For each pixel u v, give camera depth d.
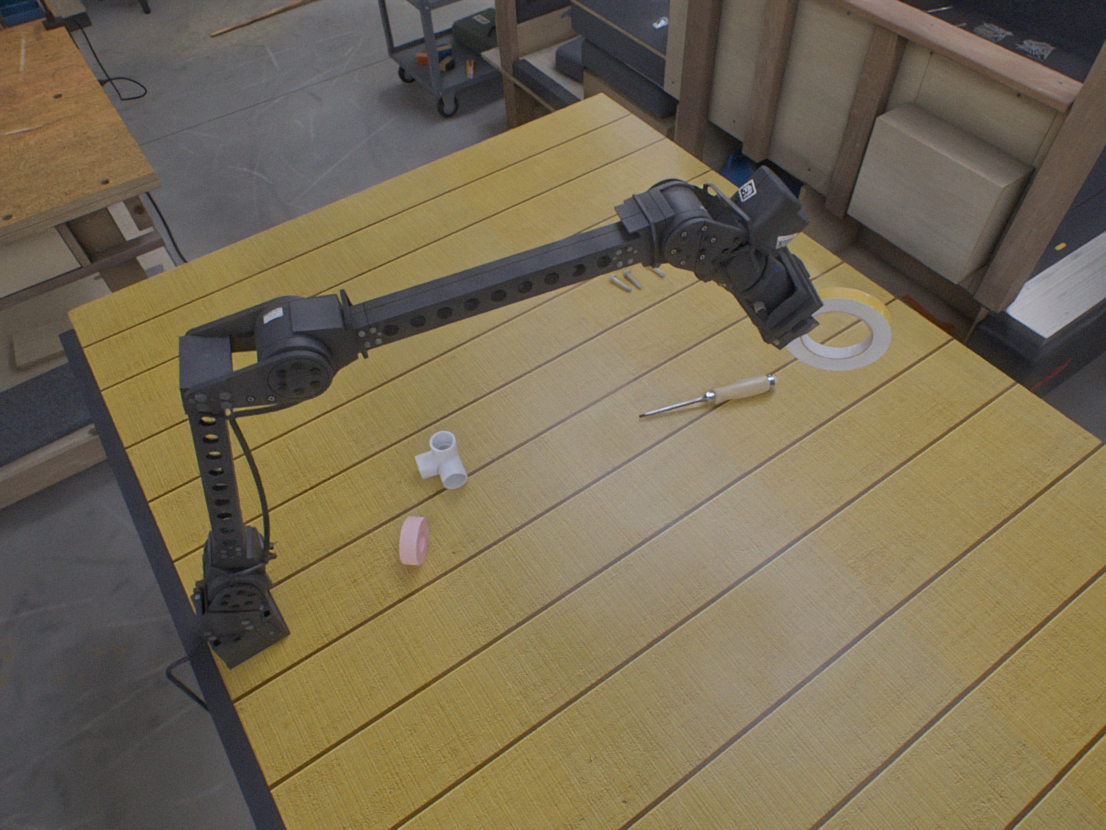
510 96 3.239
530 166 1.772
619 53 2.529
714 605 1.104
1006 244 1.586
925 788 0.949
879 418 1.297
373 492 1.243
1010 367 1.696
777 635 1.074
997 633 1.065
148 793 1.767
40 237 1.711
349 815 0.953
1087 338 1.775
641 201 0.763
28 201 1.659
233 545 0.926
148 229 2.651
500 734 1.006
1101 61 1.289
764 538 1.167
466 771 0.980
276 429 1.329
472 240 1.619
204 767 1.798
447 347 1.433
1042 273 1.758
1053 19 2.390
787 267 0.852
